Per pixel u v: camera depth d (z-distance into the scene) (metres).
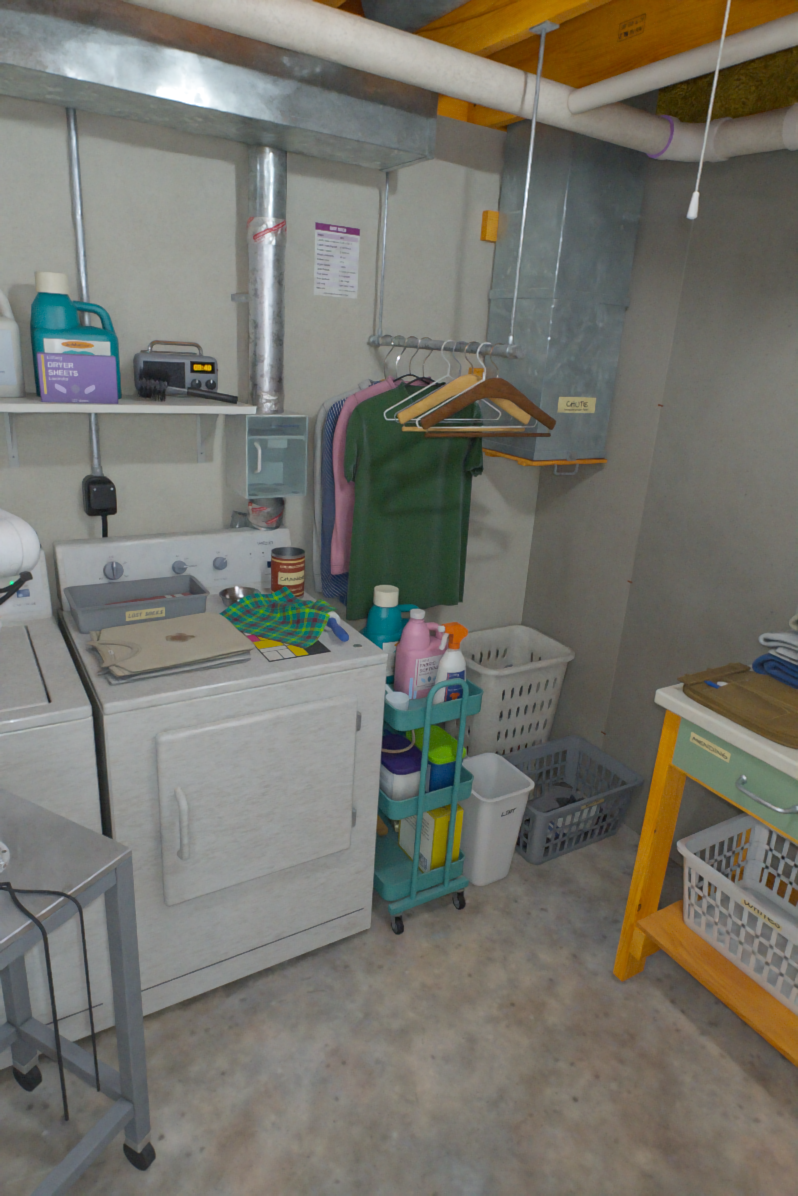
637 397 2.516
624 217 2.344
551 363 2.378
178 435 2.198
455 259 2.484
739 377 2.188
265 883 1.920
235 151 2.037
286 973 2.051
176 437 2.197
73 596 1.983
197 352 2.151
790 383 2.060
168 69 1.571
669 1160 1.642
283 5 1.435
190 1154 1.588
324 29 1.486
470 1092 1.760
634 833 2.753
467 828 2.388
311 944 2.076
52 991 1.172
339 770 1.882
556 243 2.263
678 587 2.464
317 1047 1.845
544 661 2.749
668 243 2.341
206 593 2.001
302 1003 1.963
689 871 2.019
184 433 2.205
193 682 1.665
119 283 1.992
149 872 1.730
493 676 2.668
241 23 1.423
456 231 2.453
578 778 2.919
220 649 1.751
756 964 1.906
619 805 2.655
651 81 1.611
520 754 2.785
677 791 1.927
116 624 1.904
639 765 2.706
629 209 2.344
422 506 2.291
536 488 2.991
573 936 2.250
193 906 1.825
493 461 2.835
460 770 2.138
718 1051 1.909
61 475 2.068
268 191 1.974
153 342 1.990
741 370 2.180
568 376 2.431
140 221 1.972
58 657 1.741
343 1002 1.974
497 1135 1.669
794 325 2.031
